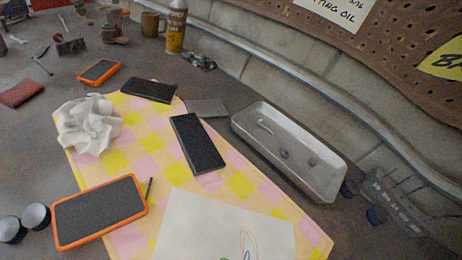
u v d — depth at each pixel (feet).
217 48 1.901
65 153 1.026
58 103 1.323
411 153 0.791
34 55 1.811
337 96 1.102
